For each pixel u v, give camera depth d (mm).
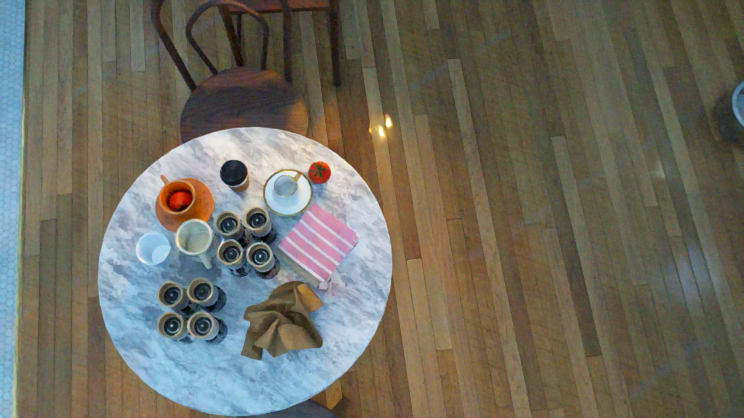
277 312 1432
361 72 2529
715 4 2638
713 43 2583
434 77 2525
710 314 2255
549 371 2191
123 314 1493
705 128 2470
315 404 1715
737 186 2399
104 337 2212
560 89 2515
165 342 1475
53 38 2562
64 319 2228
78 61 2532
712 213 2367
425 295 2266
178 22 2590
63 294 2255
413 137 2447
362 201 1581
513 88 2514
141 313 1494
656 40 2585
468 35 2584
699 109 2494
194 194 1492
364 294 1512
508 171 2409
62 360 2187
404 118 2471
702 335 2232
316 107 2481
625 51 2568
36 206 2351
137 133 2441
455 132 2455
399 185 2388
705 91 2518
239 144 1624
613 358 2206
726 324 2245
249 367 1460
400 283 2278
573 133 2458
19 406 2141
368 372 2184
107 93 2491
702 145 2448
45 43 2555
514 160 2423
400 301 2258
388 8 2619
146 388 2162
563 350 2213
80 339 2208
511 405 2157
